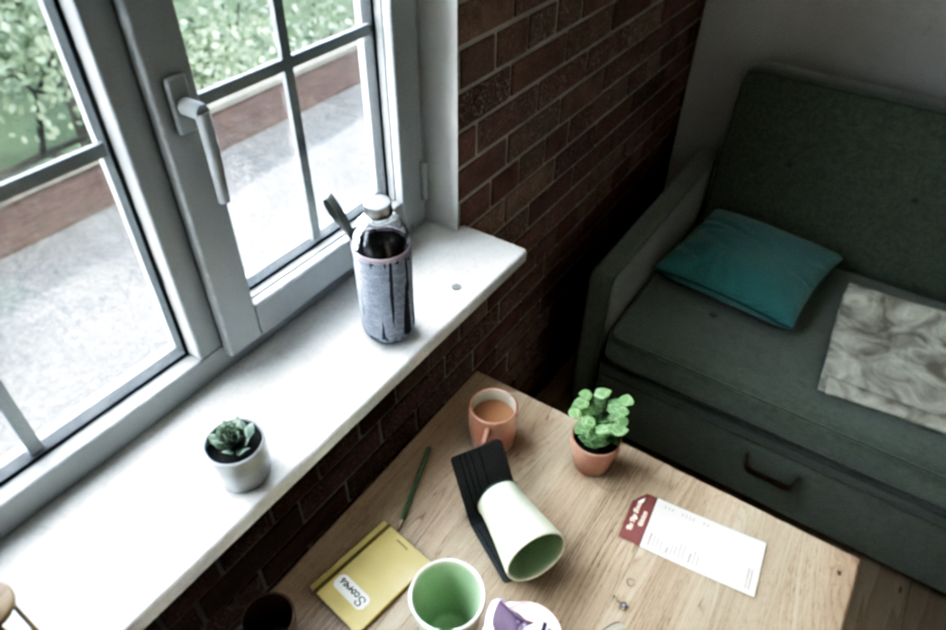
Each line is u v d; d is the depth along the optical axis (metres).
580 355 2.029
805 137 2.040
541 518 0.998
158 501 0.897
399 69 1.118
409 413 1.516
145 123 0.800
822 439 1.666
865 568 1.834
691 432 1.918
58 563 0.829
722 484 1.964
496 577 1.023
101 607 0.789
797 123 2.035
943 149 1.859
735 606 0.994
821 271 1.962
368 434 1.398
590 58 1.610
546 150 1.602
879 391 1.684
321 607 0.985
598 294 1.852
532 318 1.958
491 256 1.317
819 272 1.955
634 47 1.823
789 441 1.737
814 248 2.016
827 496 1.768
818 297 2.004
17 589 0.804
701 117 2.409
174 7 0.754
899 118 1.884
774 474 1.829
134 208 0.863
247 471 0.876
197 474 0.929
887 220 2.021
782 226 2.205
